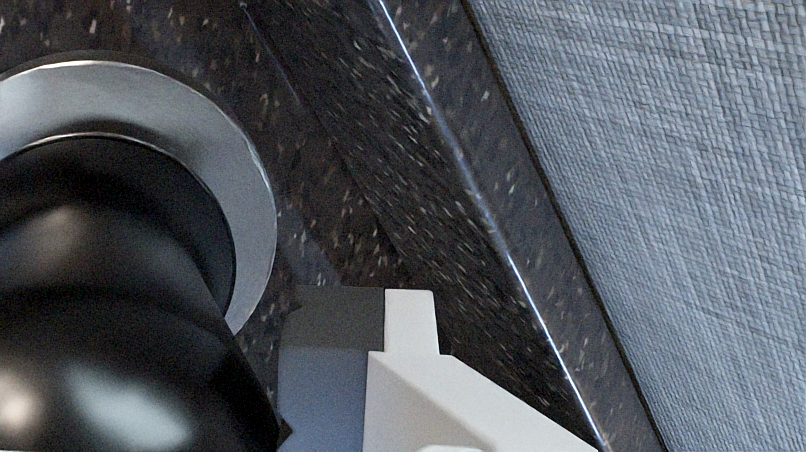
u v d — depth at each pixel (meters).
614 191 0.210
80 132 0.148
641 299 0.234
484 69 0.205
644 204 0.205
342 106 0.232
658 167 0.192
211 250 0.153
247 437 0.093
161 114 0.164
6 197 0.143
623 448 0.266
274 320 0.261
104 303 0.091
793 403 0.215
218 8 0.230
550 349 0.241
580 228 0.233
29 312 0.088
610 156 0.202
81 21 0.213
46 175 0.143
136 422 0.086
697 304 0.217
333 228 0.265
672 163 0.188
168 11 0.224
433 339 0.095
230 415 0.092
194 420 0.089
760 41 0.150
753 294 0.198
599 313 0.247
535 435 0.078
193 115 0.165
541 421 0.080
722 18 0.153
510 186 0.217
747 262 0.192
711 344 0.224
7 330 0.087
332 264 0.268
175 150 0.166
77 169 0.144
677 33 0.163
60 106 0.160
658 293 0.226
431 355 0.092
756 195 0.176
